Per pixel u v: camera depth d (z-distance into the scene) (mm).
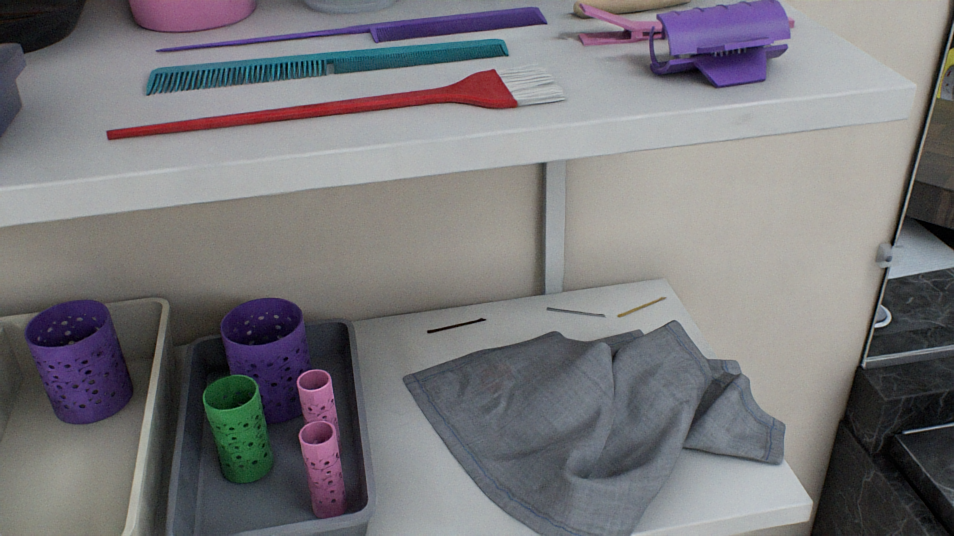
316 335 703
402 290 761
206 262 712
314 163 384
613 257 783
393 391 677
